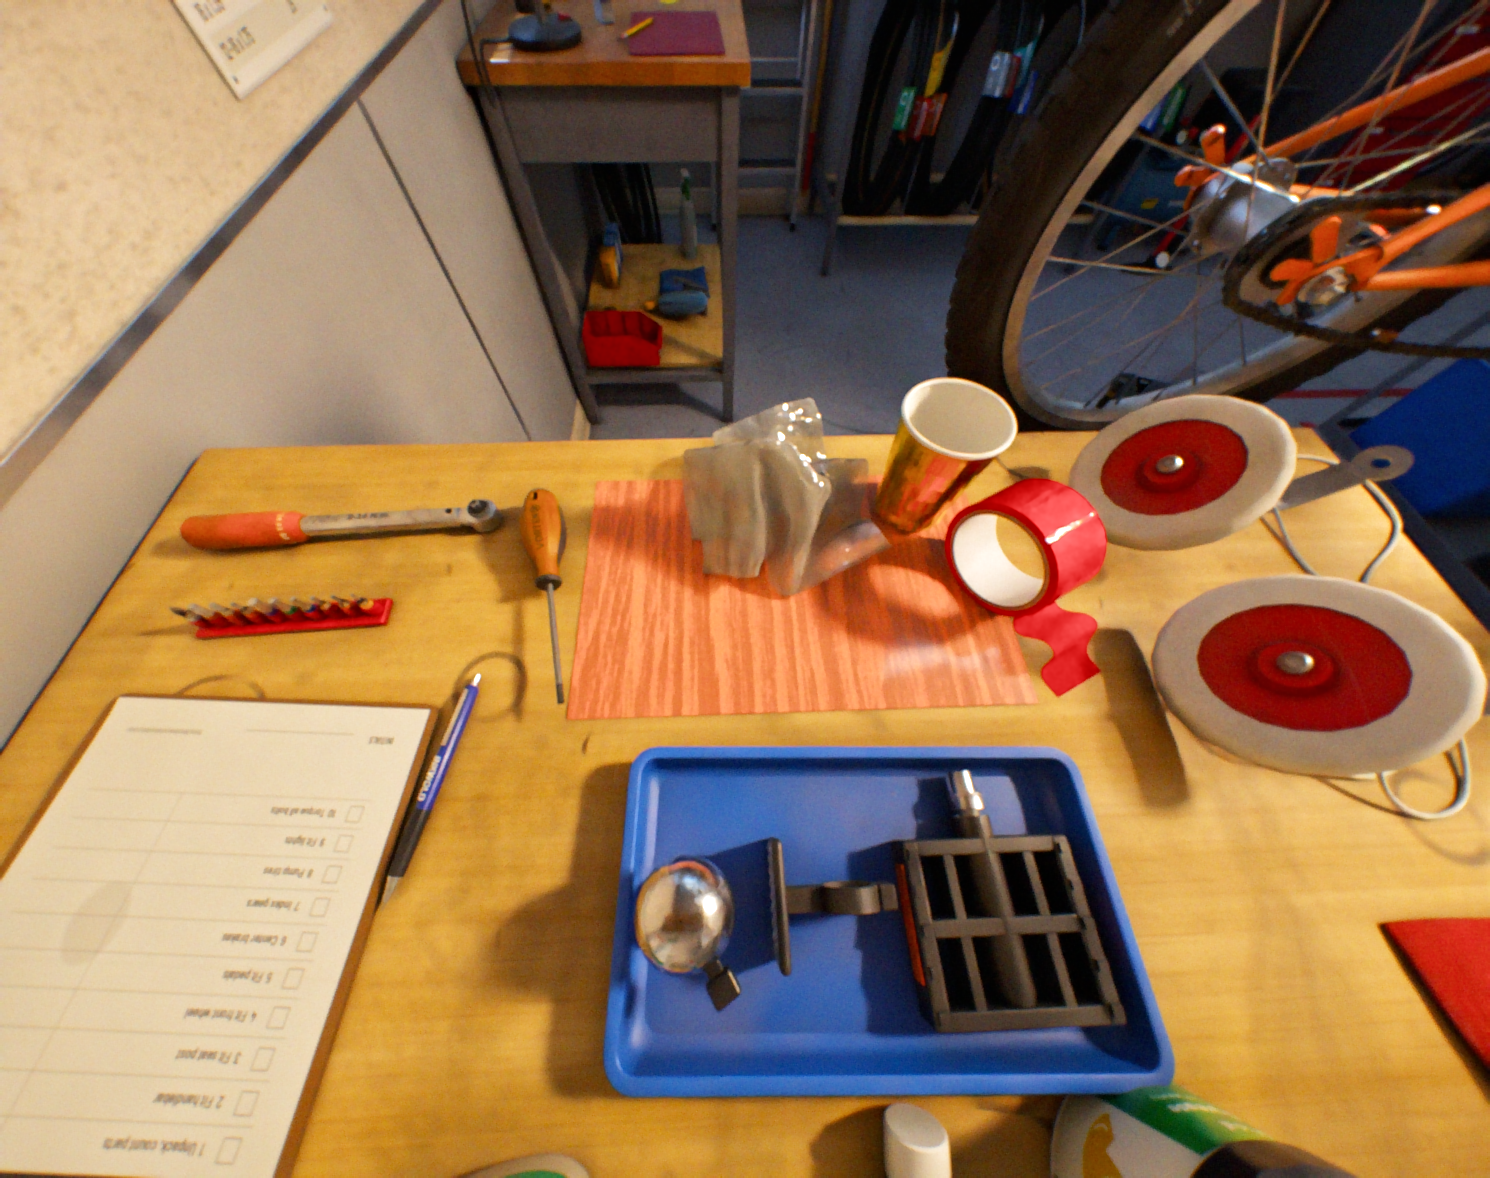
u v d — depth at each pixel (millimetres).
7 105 313
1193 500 321
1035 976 240
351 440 599
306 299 538
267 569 353
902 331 1962
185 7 419
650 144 1006
